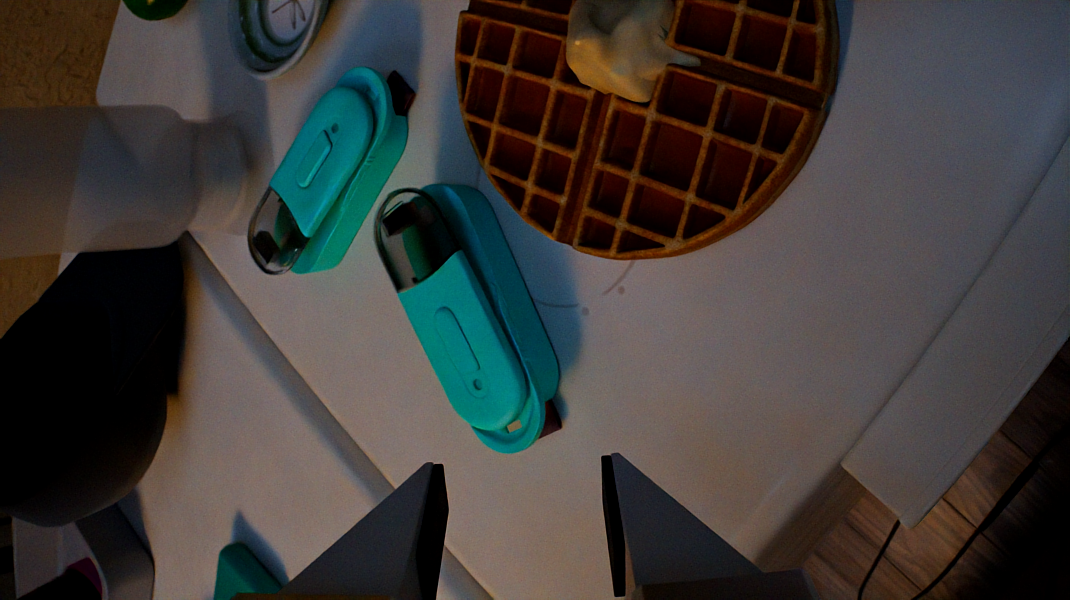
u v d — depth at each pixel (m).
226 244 0.557
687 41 0.321
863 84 0.293
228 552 0.572
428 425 0.452
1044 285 0.273
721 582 0.120
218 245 0.563
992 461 1.047
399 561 0.138
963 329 0.294
